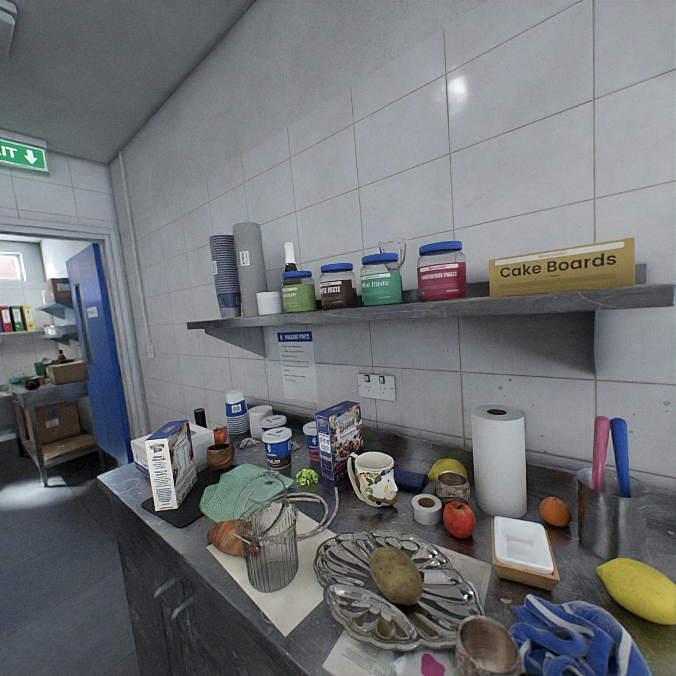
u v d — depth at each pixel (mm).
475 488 767
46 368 3585
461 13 787
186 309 1889
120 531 1062
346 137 1041
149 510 859
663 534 628
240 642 607
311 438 1048
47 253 3977
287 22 1129
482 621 432
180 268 1867
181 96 1616
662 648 436
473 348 878
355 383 1157
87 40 1310
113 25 1255
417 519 725
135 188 2107
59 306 3701
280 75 1183
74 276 2803
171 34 1318
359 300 1074
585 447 747
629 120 630
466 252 855
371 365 1101
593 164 672
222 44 1364
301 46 1105
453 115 830
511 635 404
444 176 864
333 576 588
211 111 1476
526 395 811
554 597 521
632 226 647
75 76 1491
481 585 553
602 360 706
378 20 921
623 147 640
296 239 1245
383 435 1071
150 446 835
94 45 1336
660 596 450
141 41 1338
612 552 571
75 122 1822
